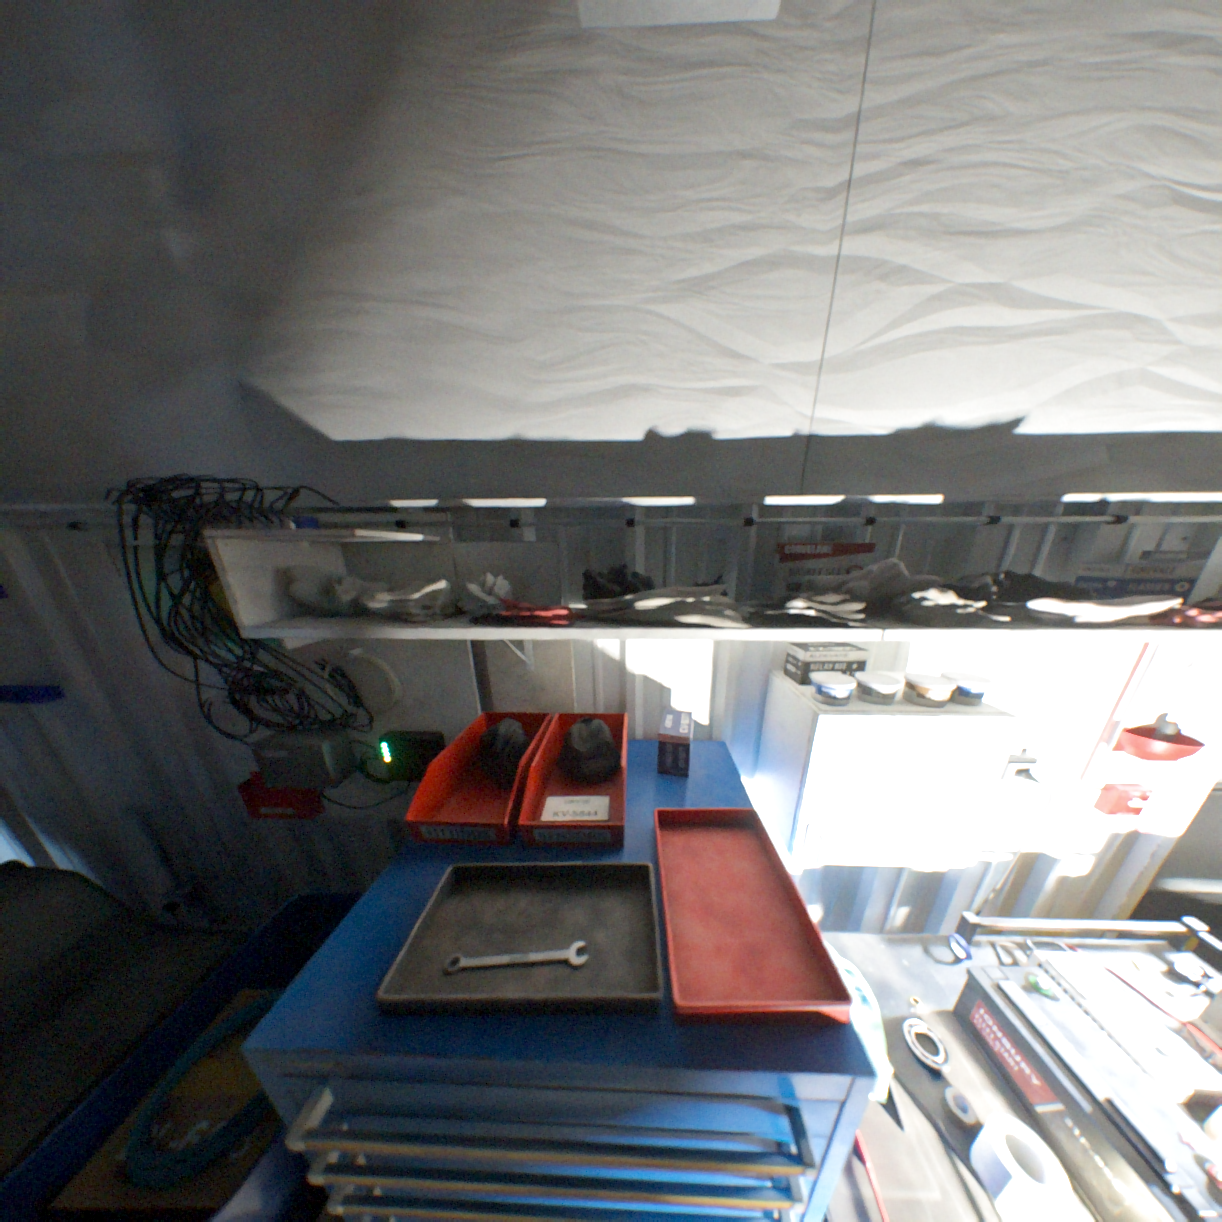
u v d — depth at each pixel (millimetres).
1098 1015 808
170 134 878
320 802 1203
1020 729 1056
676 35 785
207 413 1048
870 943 1006
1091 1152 596
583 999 426
